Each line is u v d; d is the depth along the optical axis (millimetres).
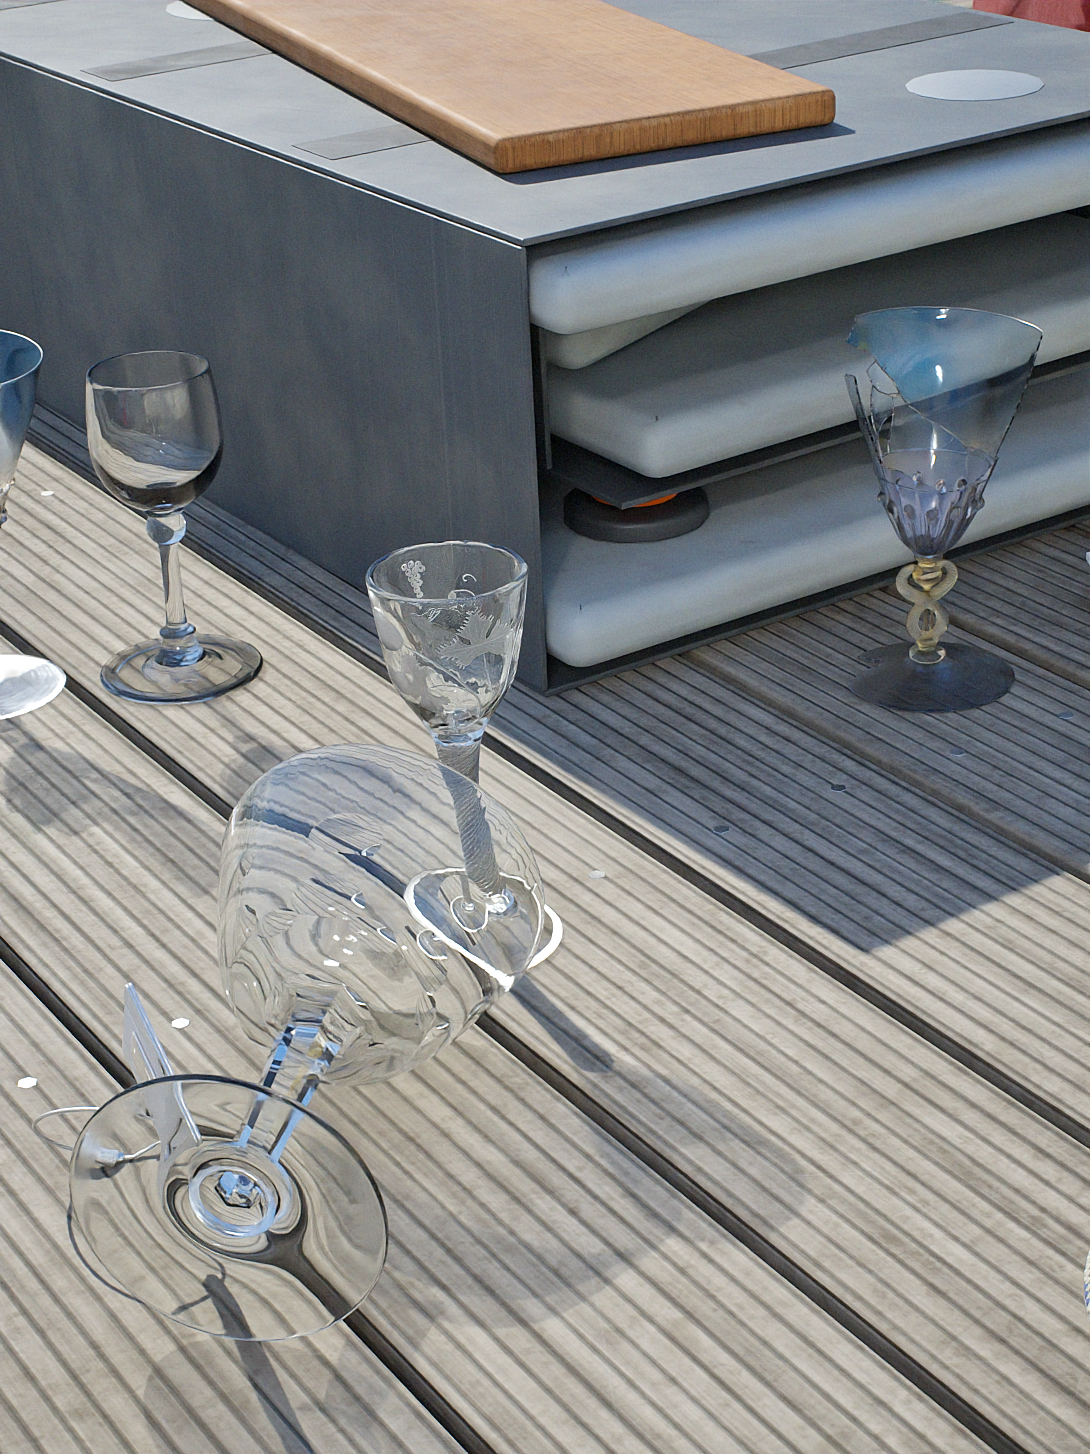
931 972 1030
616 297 1186
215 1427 815
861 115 1348
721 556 1295
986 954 1040
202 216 1422
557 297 1176
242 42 1574
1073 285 1407
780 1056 983
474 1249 889
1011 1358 826
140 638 1351
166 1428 816
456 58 1425
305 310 1355
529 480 1221
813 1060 980
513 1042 1010
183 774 1225
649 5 1621
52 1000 1057
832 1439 798
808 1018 1005
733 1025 1003
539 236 1177
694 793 1172
